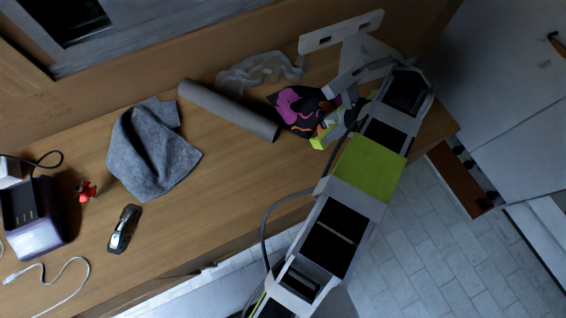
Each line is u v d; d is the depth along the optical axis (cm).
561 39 83.6
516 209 123.2
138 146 66.0
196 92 68.7
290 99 70.7
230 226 62.5
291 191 65.3
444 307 124.9
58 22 60.6
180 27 62.5
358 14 87.1
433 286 127.9
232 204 64.2
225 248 70.6
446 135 70.6
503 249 133.7
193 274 93.1
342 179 32.0
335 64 77.9
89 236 61.5
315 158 68.2
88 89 66.7
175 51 68.5
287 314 43.4
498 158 120.6
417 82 46.1
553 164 100.5
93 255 60.1
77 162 67.5
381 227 137.0
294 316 41.6
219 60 77.8
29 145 68.9
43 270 58.8
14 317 55.9
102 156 68.1
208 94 68.4
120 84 69.7
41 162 67.4
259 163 67.7
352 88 50.2
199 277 128.7
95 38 56.7
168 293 126.3
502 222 138.1
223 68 81.3
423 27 112.0
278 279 35.1
